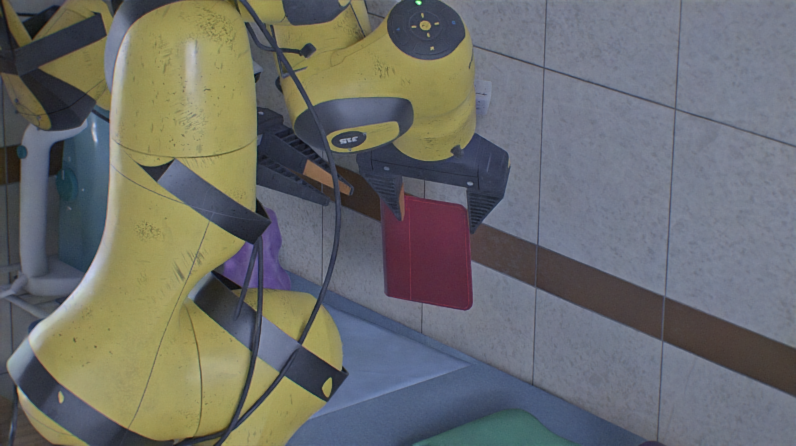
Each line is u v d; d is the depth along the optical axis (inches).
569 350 99.81
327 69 82.44
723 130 90.00
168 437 70.19
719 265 91.53
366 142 83.65
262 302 68.93
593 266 97.57
